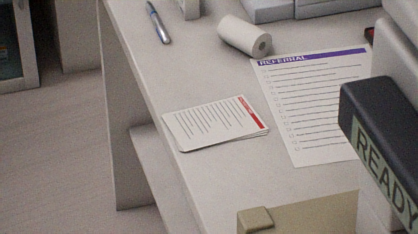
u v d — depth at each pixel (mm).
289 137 1634
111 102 2639
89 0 3241
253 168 1576
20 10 3136
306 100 1710
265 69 1782
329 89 1734
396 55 854
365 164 837
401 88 857
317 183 1547
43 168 2999
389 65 872
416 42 818
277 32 1874
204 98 1719
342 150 1606
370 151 821
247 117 1669
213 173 1568
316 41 1849
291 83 1748
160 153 2614
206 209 1505
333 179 1554
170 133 1646
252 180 1554
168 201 2472
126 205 2848
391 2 850
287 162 1586
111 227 2801
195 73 1776
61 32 3278
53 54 3463
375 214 970
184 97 1722
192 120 1665
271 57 1811
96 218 2830
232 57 1813
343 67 1783
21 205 2875
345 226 1041
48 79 3349
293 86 1742
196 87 1744
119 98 2639
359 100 842
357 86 858
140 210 2853
